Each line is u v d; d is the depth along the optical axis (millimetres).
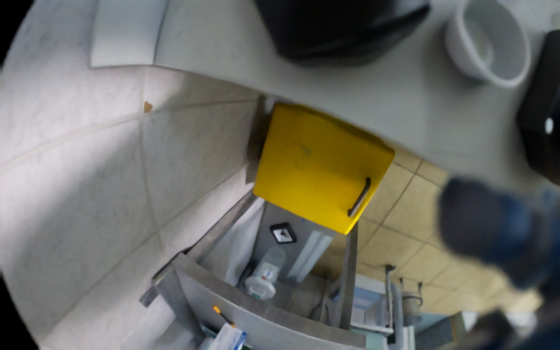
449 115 89
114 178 145
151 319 252
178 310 349
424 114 94
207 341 539
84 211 107
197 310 416
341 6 59
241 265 1042
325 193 462
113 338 126
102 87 95
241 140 442
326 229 945
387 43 65
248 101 389
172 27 109
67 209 84
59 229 72
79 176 97
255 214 888
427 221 1040
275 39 72
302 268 1127
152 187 215
